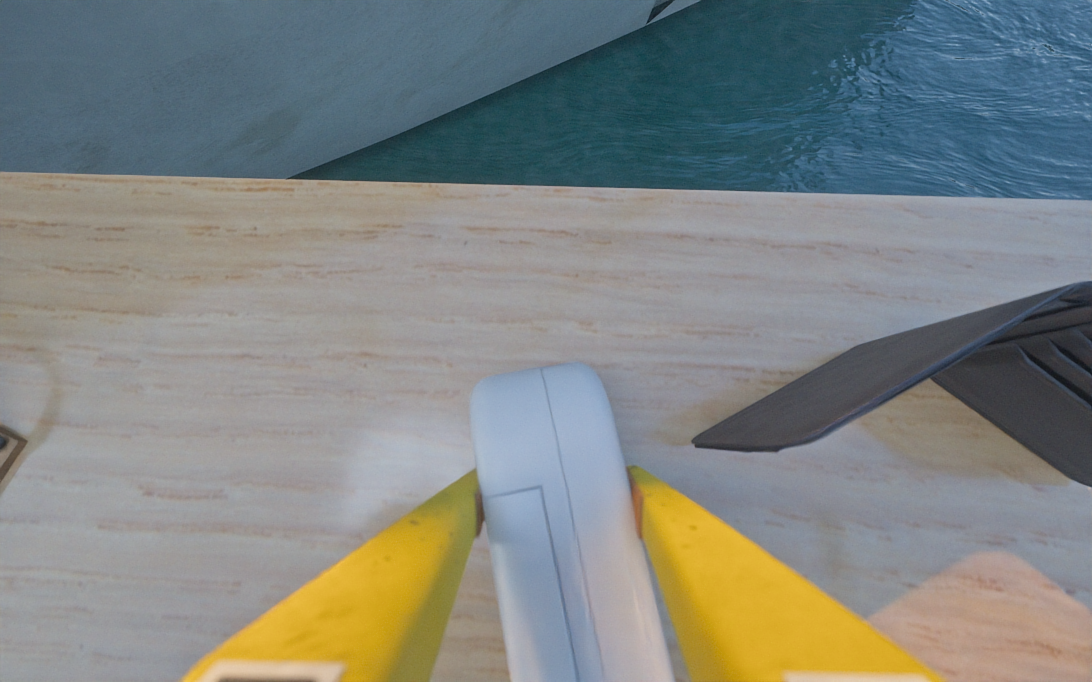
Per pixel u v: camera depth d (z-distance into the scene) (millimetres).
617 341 228
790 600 73
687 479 214
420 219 243
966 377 203
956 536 208
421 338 229
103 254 239
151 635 201
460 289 234
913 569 205
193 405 222
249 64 644
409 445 218
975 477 213
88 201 246
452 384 224
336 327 230
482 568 206
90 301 234
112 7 483
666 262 237
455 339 229
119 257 239
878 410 220
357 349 228
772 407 186
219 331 230
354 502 212
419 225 242
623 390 223
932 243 238
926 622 200
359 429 219
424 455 217
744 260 237
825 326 229
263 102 751
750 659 61
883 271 235
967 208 242
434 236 241
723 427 199
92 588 205
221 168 915
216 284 236
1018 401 192
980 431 218
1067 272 234
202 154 831
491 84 1101
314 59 697
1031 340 166
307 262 238
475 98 1138
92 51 520
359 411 221
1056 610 201
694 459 216
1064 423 184
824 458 215
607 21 1062
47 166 677
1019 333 169
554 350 227
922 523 209
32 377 226
